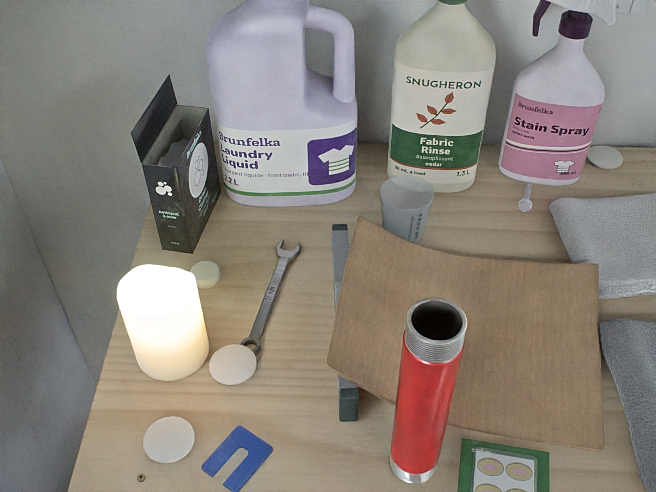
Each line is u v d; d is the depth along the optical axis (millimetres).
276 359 733
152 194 779
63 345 1276
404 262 797
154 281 707
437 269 802
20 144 1014
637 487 632
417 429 568
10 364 1068
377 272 775
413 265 799
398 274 785
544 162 890
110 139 1005
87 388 1400
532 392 698
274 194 873
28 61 916
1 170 1032
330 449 662
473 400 691
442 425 573
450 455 657
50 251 1172
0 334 1035
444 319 527
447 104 810
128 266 1193
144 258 833
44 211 1107
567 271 783
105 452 660
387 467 649
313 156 834
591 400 689
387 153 966
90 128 992
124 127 989
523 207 878
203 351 720
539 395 695
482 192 910
